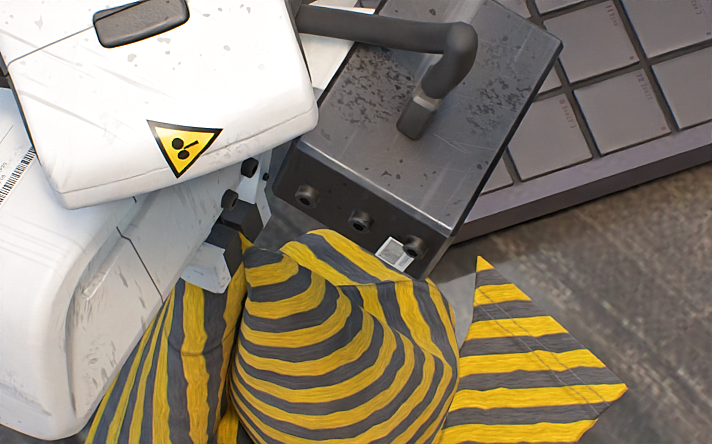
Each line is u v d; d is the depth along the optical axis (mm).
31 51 447
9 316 490
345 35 488
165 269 551
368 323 701
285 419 699
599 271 861
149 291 546
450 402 795
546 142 846
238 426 826
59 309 491
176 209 546
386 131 484
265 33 445
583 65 861
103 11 447
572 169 844
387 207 481
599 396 837
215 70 442
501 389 837
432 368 762
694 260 863
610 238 867
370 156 480
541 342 846
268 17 447
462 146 487
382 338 712
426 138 486
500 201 838
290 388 681
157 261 545
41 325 489
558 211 872
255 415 708
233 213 612
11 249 489
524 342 846
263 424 710
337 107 484
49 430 523
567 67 860
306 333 658
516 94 496
